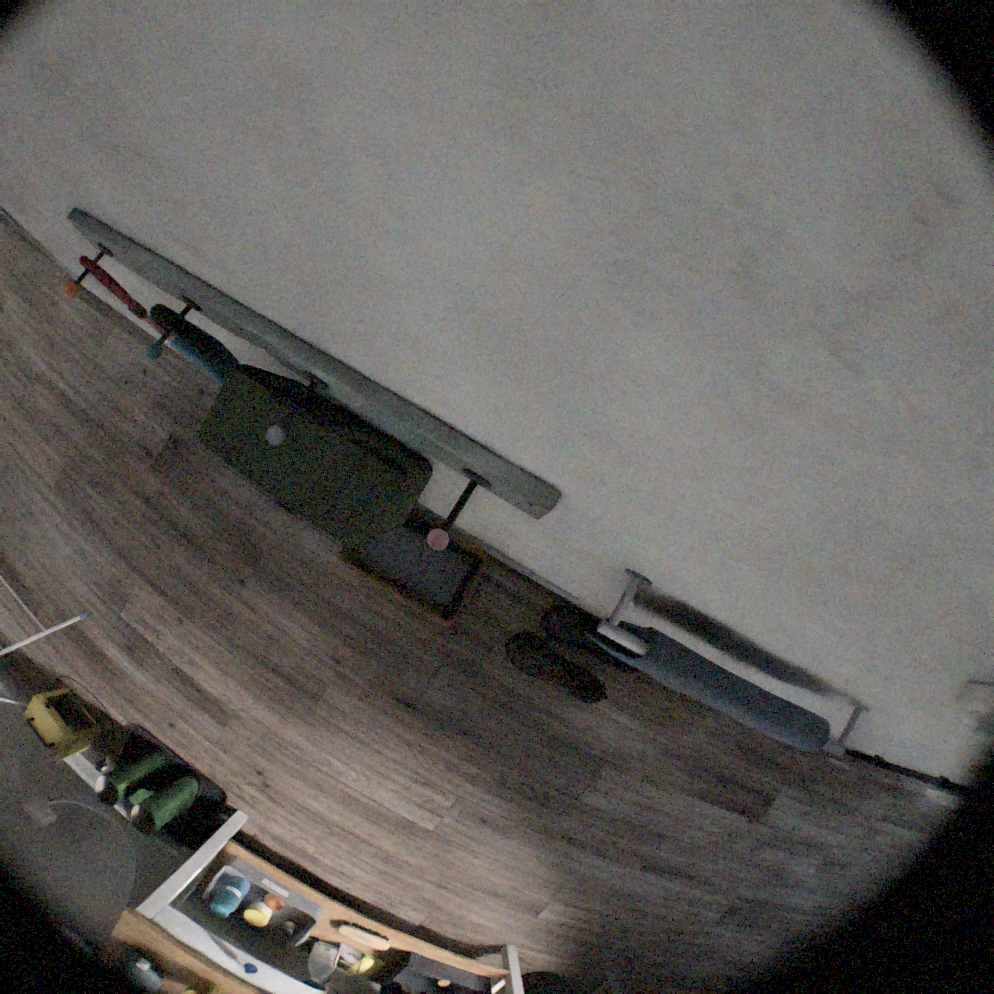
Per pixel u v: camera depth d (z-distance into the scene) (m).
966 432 0.120
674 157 0.120
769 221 0.118
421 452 0.768
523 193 0.170
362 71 0.149
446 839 1.476
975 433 0.116
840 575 0.283
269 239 0.339
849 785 1.452
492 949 1.363
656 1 0.080
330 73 0.156
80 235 0.805
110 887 0.983
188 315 0.891
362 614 1.634
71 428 1.757
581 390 0.289
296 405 0.563
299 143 0.209
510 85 0.127
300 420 0.640
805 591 0.349
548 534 0.788
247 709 1.566
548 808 1.497
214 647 1.607
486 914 1.404
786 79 0.079
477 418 0.453
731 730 1.536
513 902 1.415
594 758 1.532
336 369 0.540
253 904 1.206
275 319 0.540
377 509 0.626
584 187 0.151
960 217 0.072
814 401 0.170
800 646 0.514
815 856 1.387
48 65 0.224
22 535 1.672
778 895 1.356
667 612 0.835
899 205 0.084
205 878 1.246
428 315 0.315
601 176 0.143
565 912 1.399
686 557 0.465
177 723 1.548
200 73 0.185
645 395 0.250
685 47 0.088
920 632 0.267
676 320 0.185
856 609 0.313
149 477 1.719
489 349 0.310
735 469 0.258
